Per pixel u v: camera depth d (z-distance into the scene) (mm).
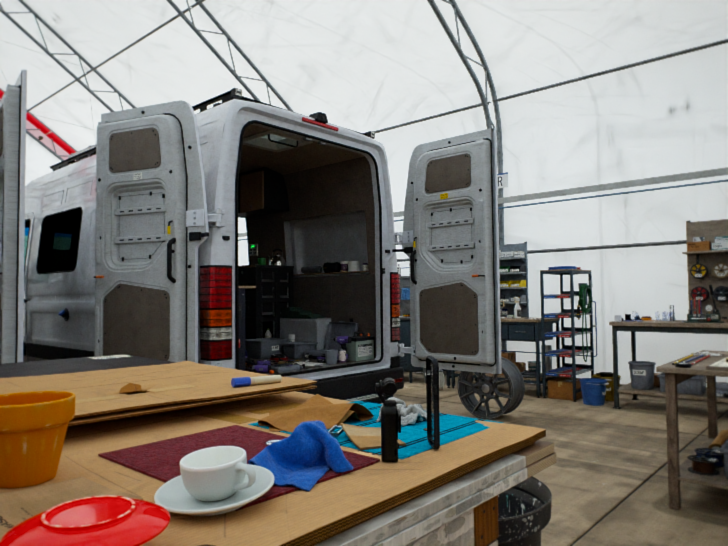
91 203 5202
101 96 12078
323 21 8273
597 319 7101
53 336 5582
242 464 766
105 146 4004
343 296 5567
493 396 5462
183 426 1272
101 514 602
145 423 1306
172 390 1450
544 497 1694
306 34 8598
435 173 4855
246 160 5639
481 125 8228
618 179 6977
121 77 11242
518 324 7055
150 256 3891
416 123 8923
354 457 997
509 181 7939
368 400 4495
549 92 7503
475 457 986
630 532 2831
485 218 4534
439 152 4835
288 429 1215
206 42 8837
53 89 12548
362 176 5311
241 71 9812
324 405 1301
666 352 6571
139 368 1917
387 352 5145
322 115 4558
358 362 4928
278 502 793
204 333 3803
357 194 5377
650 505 3189
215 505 755
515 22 7174
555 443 4554
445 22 7011
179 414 1405
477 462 983
